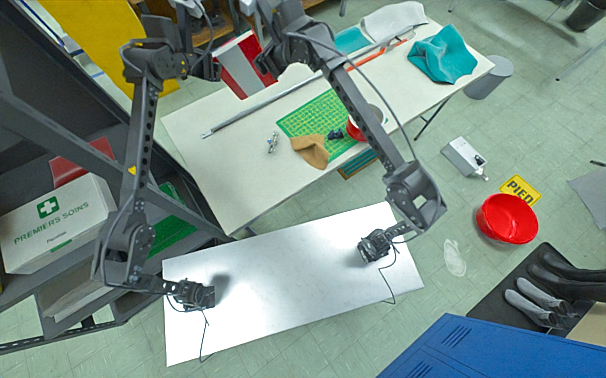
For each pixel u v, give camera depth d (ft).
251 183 3.242
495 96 7.036
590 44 7.924
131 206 1.539
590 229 5.491
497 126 6.615
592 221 5.565
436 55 3.853
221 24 7.134
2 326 4.701
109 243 1.493
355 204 5.712
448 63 4.071
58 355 4.518
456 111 6.815
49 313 3.144
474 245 5.342
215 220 5.210
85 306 3.363
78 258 2.279
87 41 5.049
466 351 3.445
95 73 7.351
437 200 1.673
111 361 4.484
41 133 1.221
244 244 3.274
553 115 6.769
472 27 8.243
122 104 6.880
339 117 3.669
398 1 8.801
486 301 4.885
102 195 2.359
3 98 1.035
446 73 3.928
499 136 6.485
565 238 5.409
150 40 1.582
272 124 3.625
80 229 2.182
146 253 1.618
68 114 2.545
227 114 3.697
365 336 4.653
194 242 3.715
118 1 4.841
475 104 6.917
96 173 1.601
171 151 6.272
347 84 1.556
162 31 1.584
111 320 4.747
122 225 1.492
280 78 3.993
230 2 6.308
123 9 4.981
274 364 4.472
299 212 5.631
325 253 3.230
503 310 4.822
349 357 4.519
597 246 5.341
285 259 3.198
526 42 7.954
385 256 3.217
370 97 3.838
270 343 4.603
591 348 2.356
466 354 3.392
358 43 4.320
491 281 5.050
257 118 3.668
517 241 4.921
